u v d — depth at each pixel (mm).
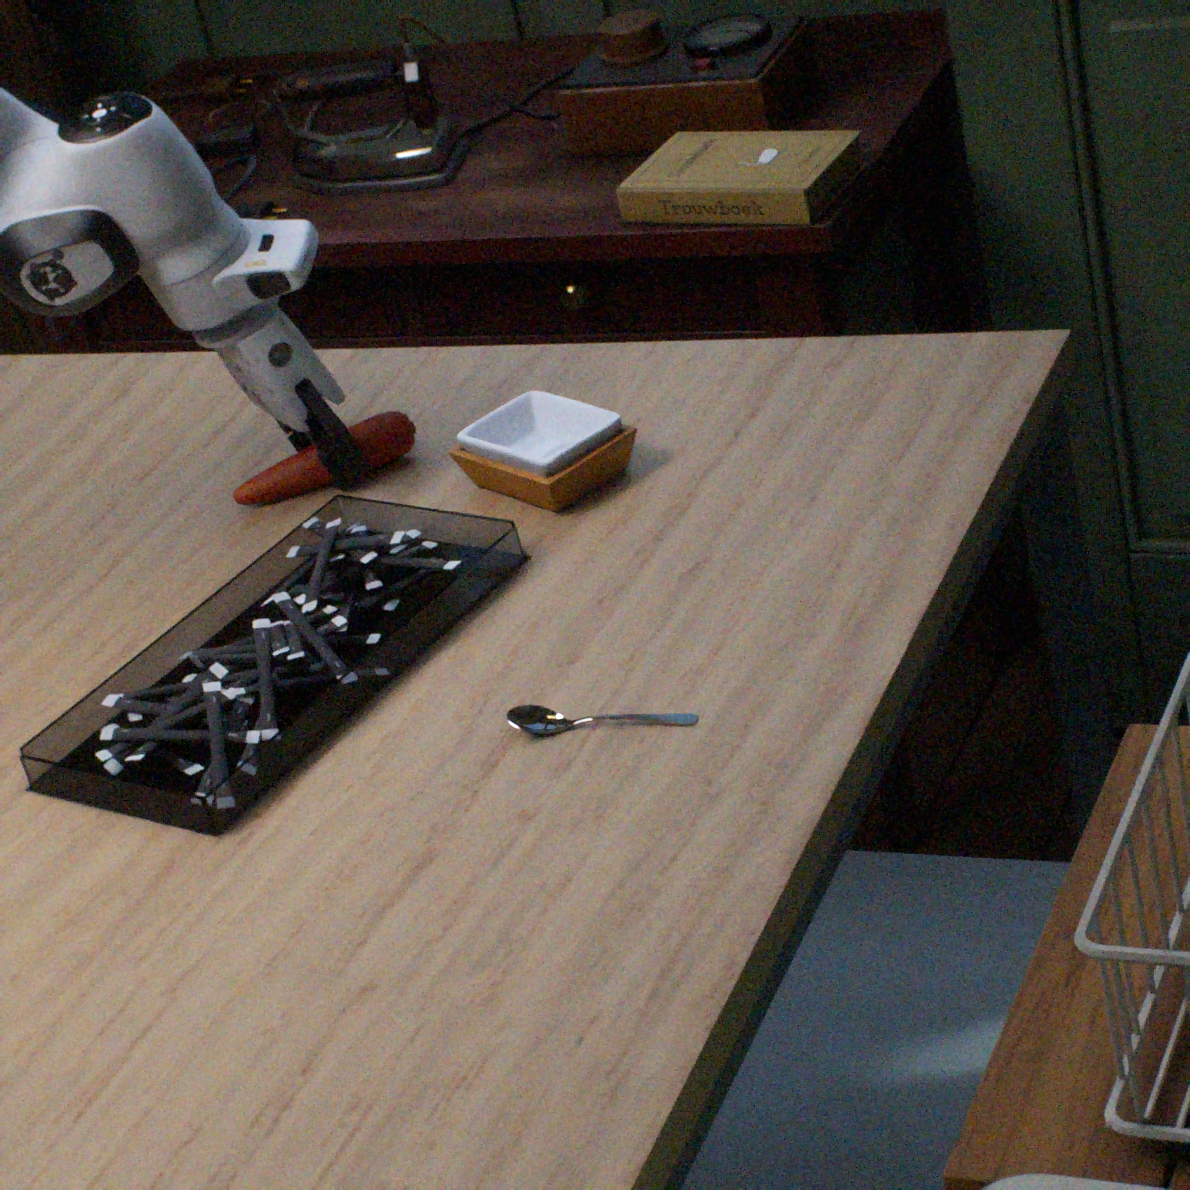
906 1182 2265
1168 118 2695
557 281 2791
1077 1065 1390
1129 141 2724
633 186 2655
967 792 3097
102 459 2459
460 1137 1589
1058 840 2990
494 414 2259
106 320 3040
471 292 2838
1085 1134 1349
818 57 2935
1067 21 2678
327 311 2920
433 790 1899
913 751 3186
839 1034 2435
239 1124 1642
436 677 2024
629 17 2824
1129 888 1499
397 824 1873
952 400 2215
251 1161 1611
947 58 2853
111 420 2525
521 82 3065
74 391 2597
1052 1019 1423
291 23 3350
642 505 2179
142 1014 1754
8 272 2125
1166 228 2760
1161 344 2833
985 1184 1338
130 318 3026
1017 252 2832
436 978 1720
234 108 3191
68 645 2183
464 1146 1582
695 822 1801
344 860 1850
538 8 3224
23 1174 1647
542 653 2021
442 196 2834
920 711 3252
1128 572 2997
